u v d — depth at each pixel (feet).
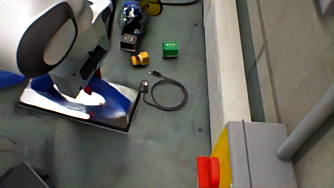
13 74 2.709
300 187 1.397
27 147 2.461
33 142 2.485
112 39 3.065
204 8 2.815
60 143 2.502
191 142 2.617
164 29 3.194
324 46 1.291
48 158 2.435
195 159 2.548
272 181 1.393
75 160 2.448
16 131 2.516
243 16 2.335
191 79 2.927
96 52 2.227
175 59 3.022
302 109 1.423
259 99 1.920
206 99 2.837
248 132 1.500
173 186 2.424
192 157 2.554
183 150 2.576
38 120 2.579
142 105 2.742
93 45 2.023
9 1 1.538
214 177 1.552
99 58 2.242
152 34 3.146
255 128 1.514
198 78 2.940
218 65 2.211
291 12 1.595
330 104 1.111
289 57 1.579
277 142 1.489
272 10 1.827
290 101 1.537
